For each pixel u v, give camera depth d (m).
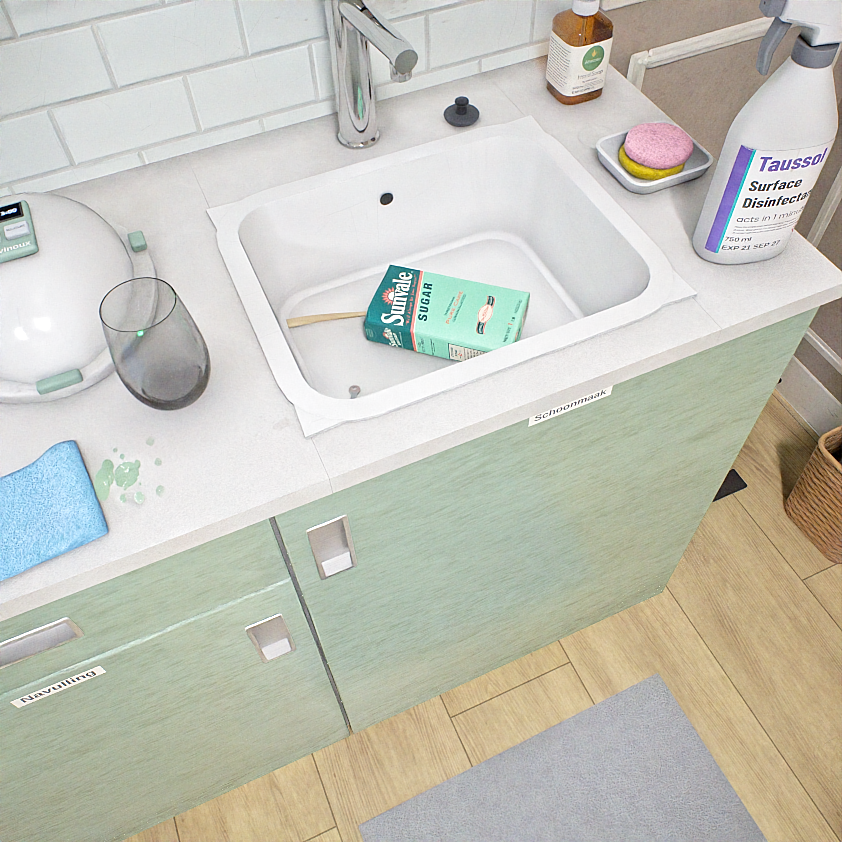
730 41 1.164
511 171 0.973
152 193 0.902
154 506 0.655
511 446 0.784
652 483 1.015
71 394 0.726
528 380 0.723
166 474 0.674
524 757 1.353
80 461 0.669
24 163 0.875
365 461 0.676
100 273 0.739
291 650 0.936
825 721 1.378
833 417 1.671
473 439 0.742
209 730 1.025
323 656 1.046
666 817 1.292
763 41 0.640
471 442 0.745
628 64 1.128
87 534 0.631
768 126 0.680
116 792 1.055
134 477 0.672
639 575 1.299
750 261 0.801
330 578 0.838
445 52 0.988
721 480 1.115
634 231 0.834
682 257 0.814
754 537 1.593
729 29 1.148
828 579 1.534
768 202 0.739
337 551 0.833
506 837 1.281
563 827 1.287
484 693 1.424
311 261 0.955
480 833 1.286
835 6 0.608
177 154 0.942
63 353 0.708
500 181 0.984
